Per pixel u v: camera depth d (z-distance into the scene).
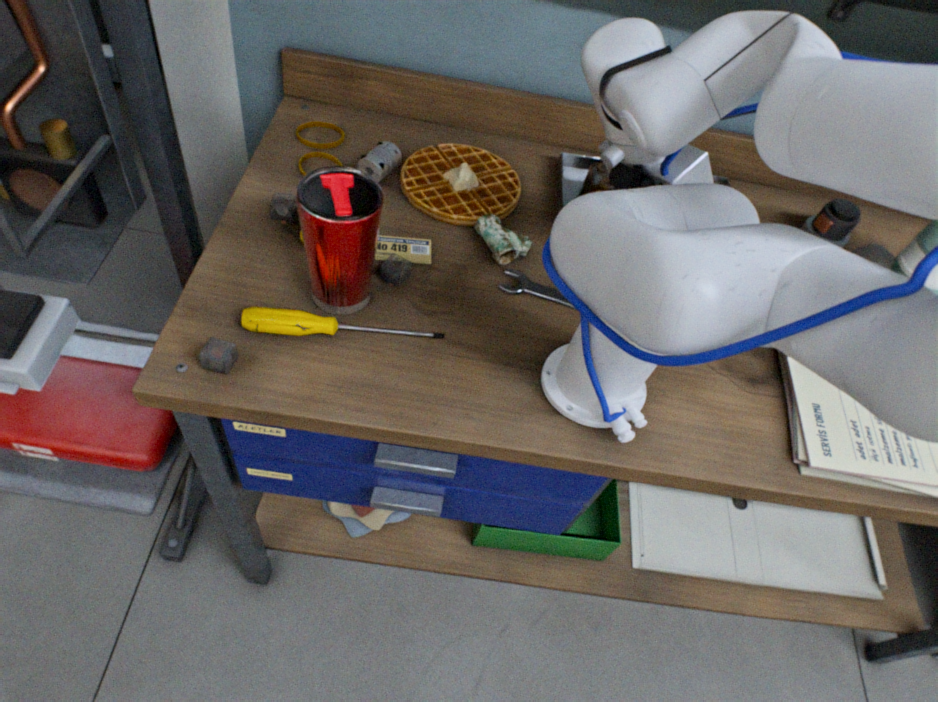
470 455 0.753
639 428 0.772
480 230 0.907
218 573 1.429
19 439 1.178
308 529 1.358
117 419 1.226
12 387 0.844
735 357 0.862
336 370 0.756
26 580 1.356
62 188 0.833
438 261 0.886
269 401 0.719
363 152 0.999
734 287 0.428
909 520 0.783
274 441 0.818
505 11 0.925
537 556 1.396
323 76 1.018
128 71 0.857
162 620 1.355
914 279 0.344
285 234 0.873
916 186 0.343
